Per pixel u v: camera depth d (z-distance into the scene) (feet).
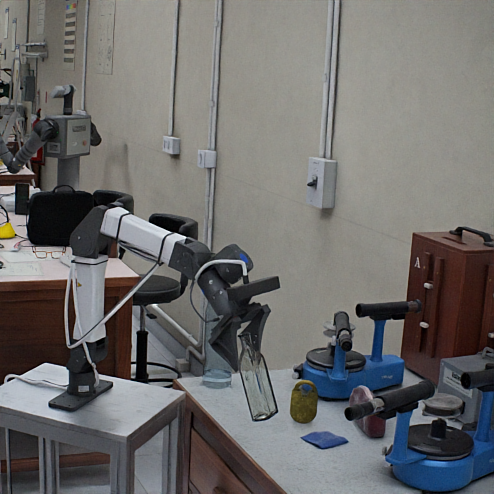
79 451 12.651
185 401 7.342
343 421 6.879
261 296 13.415
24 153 18.776
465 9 8.616
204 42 15.358
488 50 8.320
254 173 13.539
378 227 10.322
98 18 22.260
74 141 19.080
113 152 21.060
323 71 11.432
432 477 5.636
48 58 28.547
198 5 15.596
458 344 7.499
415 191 9.595
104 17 21.694
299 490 5.683
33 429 6.451
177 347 16.971
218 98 14.814
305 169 11.988
